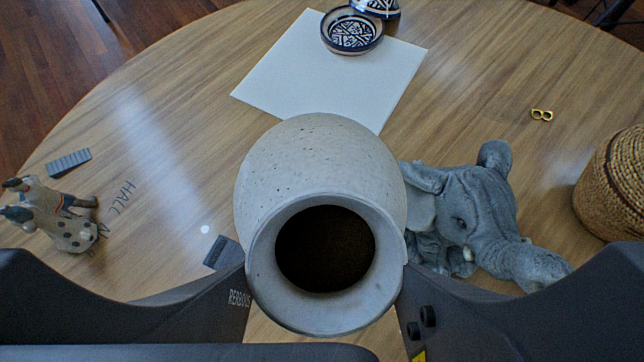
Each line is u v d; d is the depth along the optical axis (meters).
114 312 0.053
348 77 0.727
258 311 0.509
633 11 1.924
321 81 0.724
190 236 0.568
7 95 1.689
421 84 0.713
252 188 0.154
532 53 0.747
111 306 0.053
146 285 0.532
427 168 0.405
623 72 0.714
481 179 0.369
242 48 0.779
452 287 0.090
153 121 0.686
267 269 0.128
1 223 0.589
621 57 0.734
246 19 0.827
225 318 0.106
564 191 0.588
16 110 1.642
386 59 0.749
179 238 0.567
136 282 0.535
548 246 0.544
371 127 0.663
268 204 0.139
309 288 0.179
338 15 0.788
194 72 0.747
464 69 0.730
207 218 0.583
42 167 0.641
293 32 0.800
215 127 0.674
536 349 0.053
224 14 0.838
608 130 0.646
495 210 0.347
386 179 0.156
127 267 0.546
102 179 0.625
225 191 0.606
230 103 0.703
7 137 1.567
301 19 0.821
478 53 0.751
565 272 0.266
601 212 0.485
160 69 0.755
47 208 0.510
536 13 0.809
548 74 0.716
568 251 0.539
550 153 0.625
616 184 0.447
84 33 1.899
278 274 0.134
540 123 0.657
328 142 0.157
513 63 0.734
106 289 0.531
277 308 0.127
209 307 0.092
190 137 0.665
